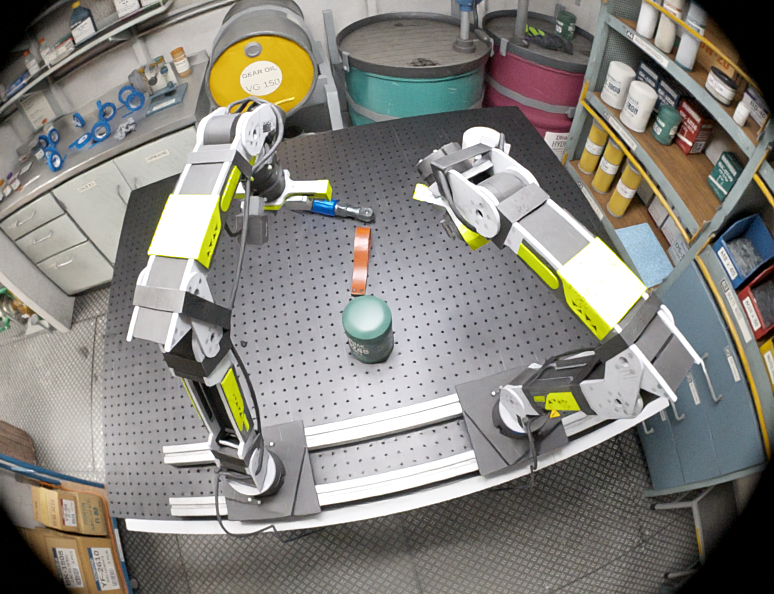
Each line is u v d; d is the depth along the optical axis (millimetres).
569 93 1339
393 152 1147
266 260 979
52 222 1378
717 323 804
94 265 1717
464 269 926
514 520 1276
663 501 1179
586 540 1173
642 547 1086
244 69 1102
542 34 1389
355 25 1428
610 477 1300
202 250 377
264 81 1165
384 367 821
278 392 806
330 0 1462
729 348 751
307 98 1254
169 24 1319
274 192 563
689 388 952
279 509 625
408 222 1007
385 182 1084
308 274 949
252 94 1195
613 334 307
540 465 687
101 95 1398
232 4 1348
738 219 793
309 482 665
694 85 669
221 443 540
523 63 1310
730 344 749
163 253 376
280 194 587
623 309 308
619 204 1304
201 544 1275
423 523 1311
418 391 789
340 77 1735
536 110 1462
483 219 399
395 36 1382
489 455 667
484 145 430
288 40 1054
